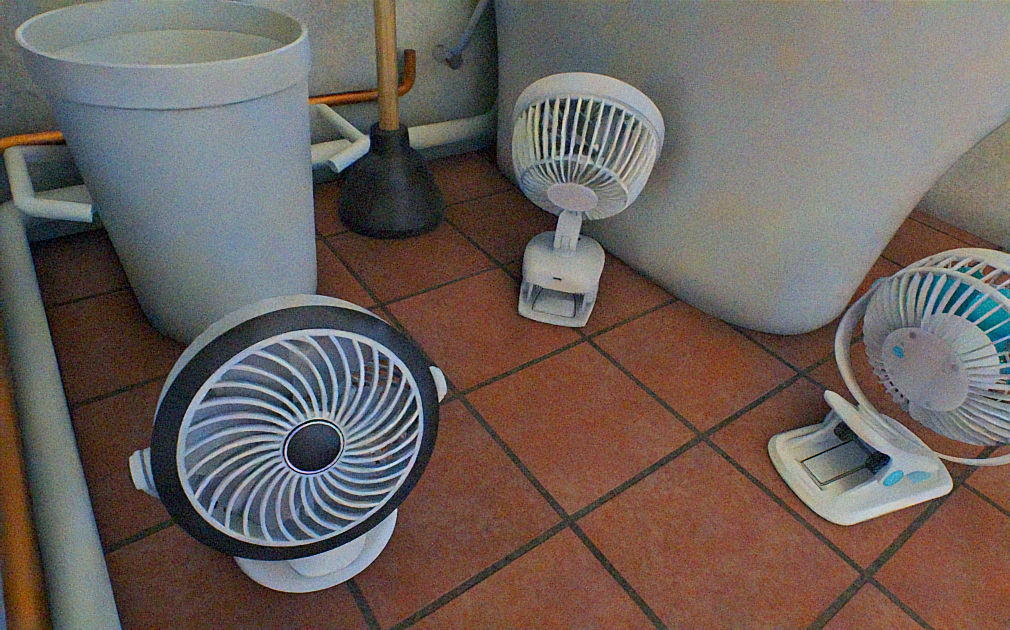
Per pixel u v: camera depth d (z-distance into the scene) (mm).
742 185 580
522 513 462
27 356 457
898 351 465
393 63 679
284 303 325
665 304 691
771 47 484
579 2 628
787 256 598
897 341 461
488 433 521
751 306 647
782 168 546
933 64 432
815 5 442
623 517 467
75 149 465
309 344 400
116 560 407
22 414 417
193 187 469
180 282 523
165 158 450
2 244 564
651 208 679
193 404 301
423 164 754
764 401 580
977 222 887
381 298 655
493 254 742
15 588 265
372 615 393
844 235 573
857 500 489
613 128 586
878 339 485
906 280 460
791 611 419
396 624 390
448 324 631
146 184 462
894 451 464
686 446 528
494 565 427
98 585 336
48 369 456
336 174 857
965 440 462
